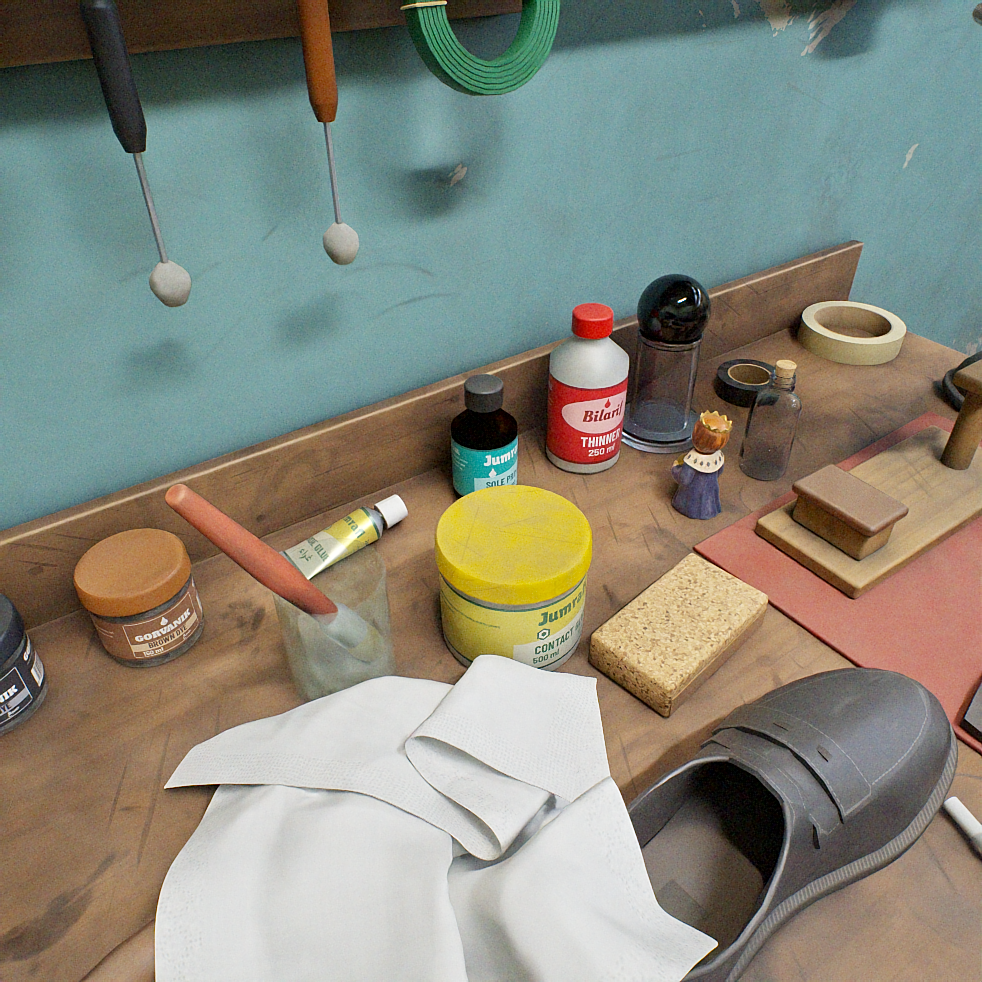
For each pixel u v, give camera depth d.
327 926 0.360
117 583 0.492
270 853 0.385
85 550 0.544
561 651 0.509
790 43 0.709
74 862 0.420
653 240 0.734
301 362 0.588
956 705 0.489
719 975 0.314
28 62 0.391
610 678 0.513
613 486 0.673
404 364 0.642
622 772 0.459
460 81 0.468
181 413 0.554
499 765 0.423
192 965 0.353
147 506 0.554
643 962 0.297
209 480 0.572
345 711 0.452
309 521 0.640
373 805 0.393
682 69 0.655
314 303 0.570
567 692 0.479
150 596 0.489
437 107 0.549
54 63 0.416
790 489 0.667
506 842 0.384
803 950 0.383
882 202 0.916
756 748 0.378
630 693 0.503
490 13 0.513
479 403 0.600
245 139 0.489
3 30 0.379
